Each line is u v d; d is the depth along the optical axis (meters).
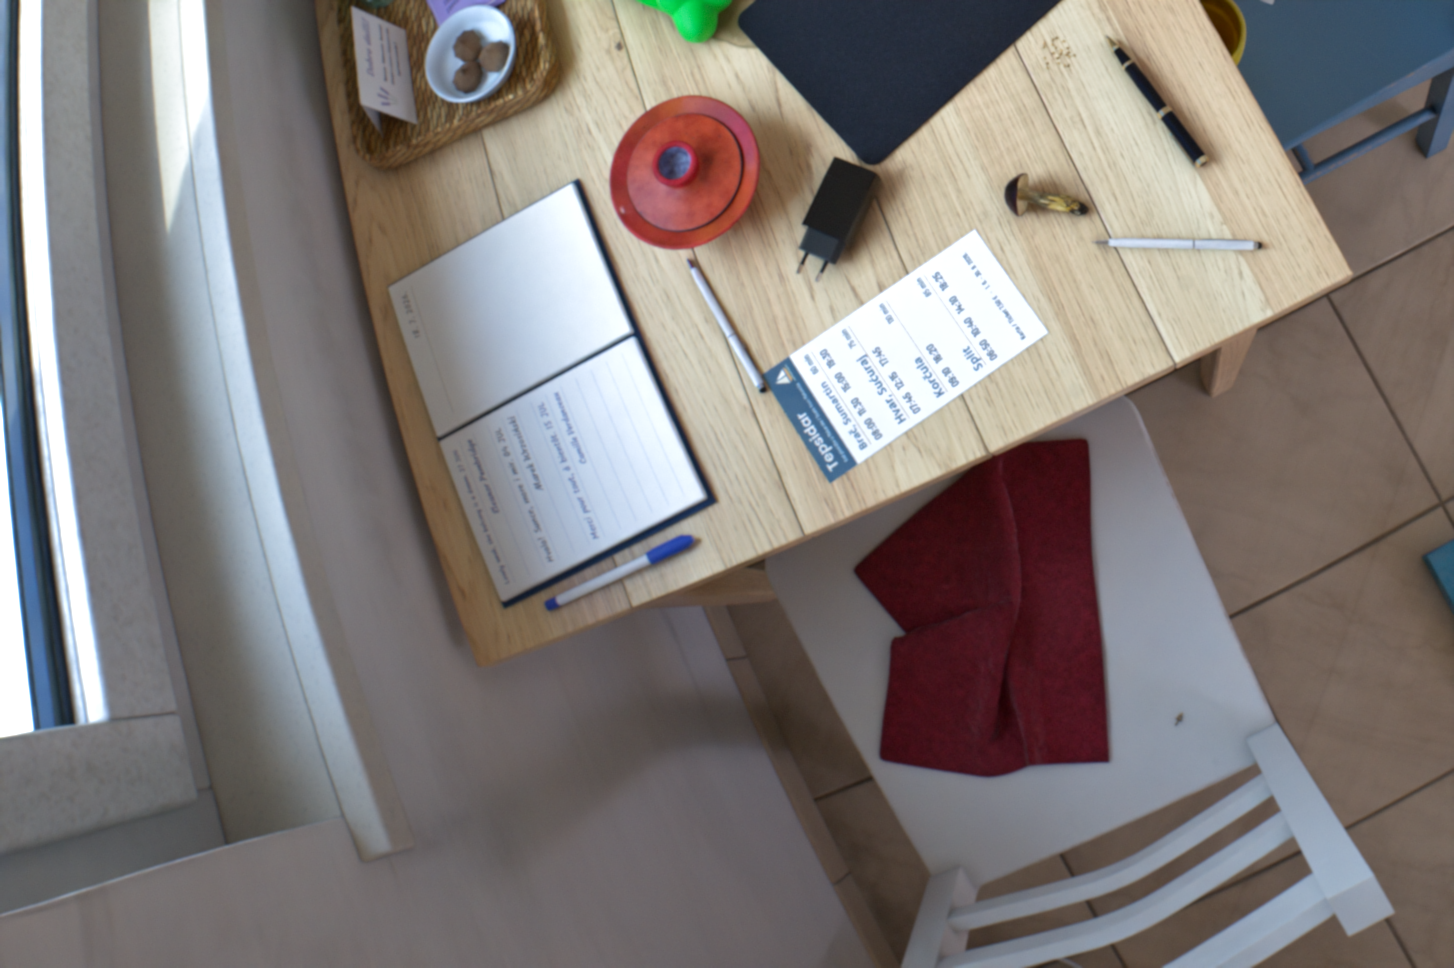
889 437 0.942
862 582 1.156
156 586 0.653
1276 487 1.635
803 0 1.094
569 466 0.915
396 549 0.858
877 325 0.979
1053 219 1.017
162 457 0.703
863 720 1.103
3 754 0.471
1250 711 1.112
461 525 0.900
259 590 0.670
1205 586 1.163
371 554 0.817
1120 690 1.120
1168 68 1.071
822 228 0.983
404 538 0.880
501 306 0.968
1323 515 1.618
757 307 0.984
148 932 0.438
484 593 0.878
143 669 0.585
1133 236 1.011
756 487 0.924
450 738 0.782
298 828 0.567
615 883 0.882
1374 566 1.589
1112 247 1.007
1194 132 1.047
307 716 0.637
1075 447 1.214
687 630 1.396
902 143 1.043
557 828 0.852
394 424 0.959
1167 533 1.184
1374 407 1.678
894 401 0.954
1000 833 1.059
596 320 0.966
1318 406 1.680
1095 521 1.188
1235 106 1.057
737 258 1.001
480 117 1.026
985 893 1.403
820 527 0.913
